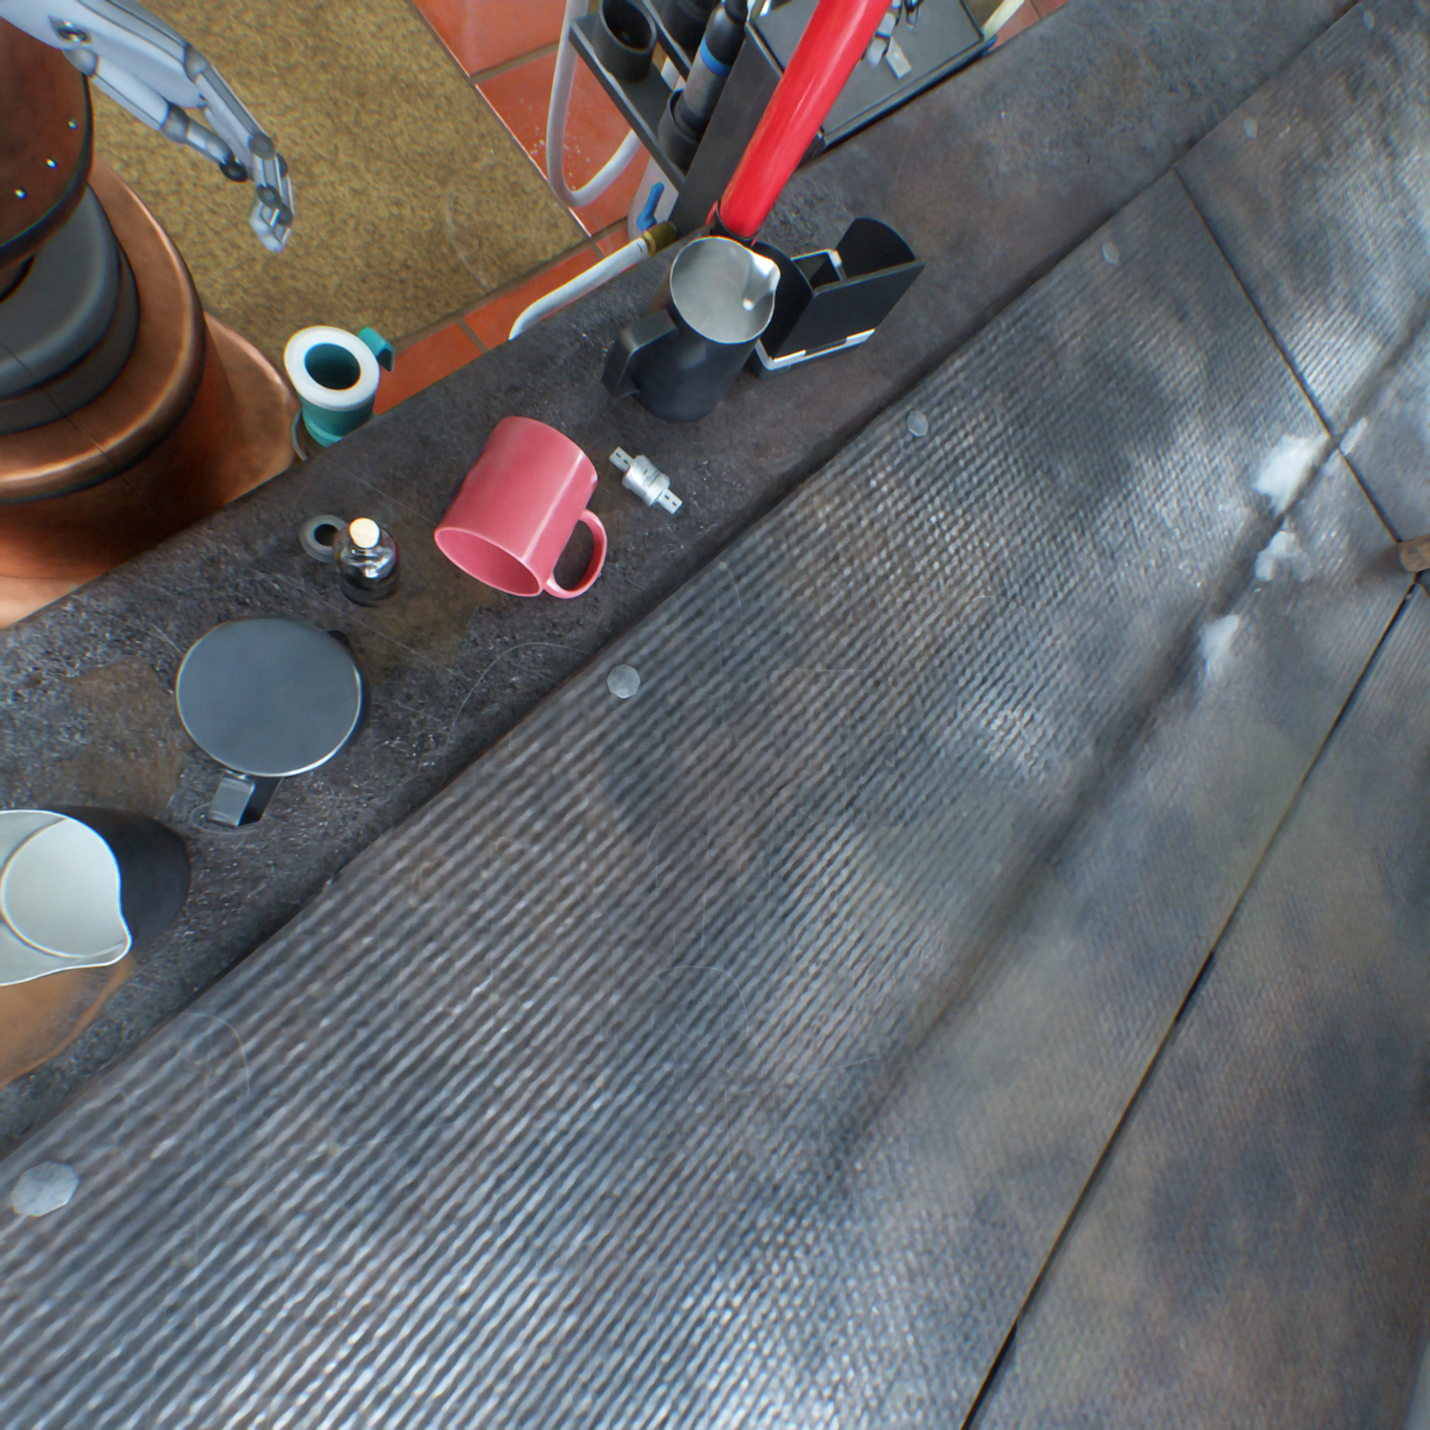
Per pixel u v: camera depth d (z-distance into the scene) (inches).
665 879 23.11
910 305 31.19
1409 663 42.35
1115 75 38.81
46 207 19.93
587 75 59.95
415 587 21.83
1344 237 44.88
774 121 19.75
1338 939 36.61
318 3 52.09
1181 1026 31.57
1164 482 35.51
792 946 24.59
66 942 17.65
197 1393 17.20
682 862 23.40
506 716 22.44
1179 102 40.85
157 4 48.10
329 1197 18.57
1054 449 32.67
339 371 24.80
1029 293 33.24
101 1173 16.94
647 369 23.99
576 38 37.85
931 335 31.47
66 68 18.94
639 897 22.70
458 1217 19.66
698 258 22.85
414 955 20.00
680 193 37.11
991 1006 27.59
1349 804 38.36
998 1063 27.40
